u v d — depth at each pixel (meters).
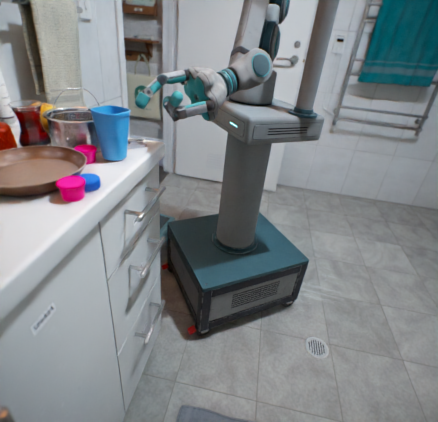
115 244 0.589
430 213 2.403
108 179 0.536
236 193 1.123
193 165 2.509
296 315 1.376
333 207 2.340
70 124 0.587
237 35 0.778
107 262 0.567
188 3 1.946
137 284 0.760
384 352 1.248
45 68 0.792
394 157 2.336
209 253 1.235
